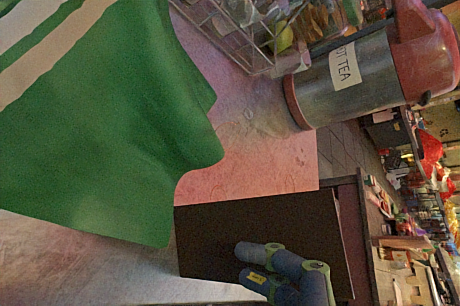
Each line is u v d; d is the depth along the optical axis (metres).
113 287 0.214
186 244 0.261
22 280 0.173
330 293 0.126
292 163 0.533
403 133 5.469
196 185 0.312
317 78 0.527
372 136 5.690
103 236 0.217
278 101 0.546
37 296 0.177
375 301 1.223
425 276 2.034
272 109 0.516
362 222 1.432
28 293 0.174
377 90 0.475
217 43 0.404
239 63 0.443
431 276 2.003
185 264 0.261
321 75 0.522
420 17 0.391
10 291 0.168
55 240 0.191
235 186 0.370
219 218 0.237
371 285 1.292
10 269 0.170
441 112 8.485
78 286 0.196
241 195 0.376
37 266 0.180
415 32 0.414
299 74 0.560
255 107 0.464
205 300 0.284
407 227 1.292
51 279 0.184
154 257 0.248
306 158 0.597
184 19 0.363
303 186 0.550
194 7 0.388
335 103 0.521
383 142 5.888
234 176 0.373
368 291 1.290
